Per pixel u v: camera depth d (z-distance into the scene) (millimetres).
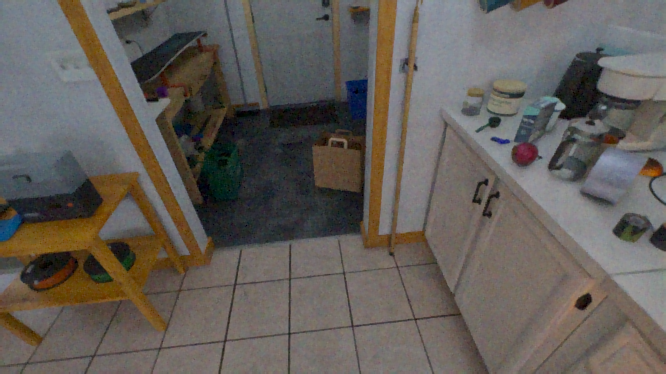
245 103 3454
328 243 1913
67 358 1435
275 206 2228
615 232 699
